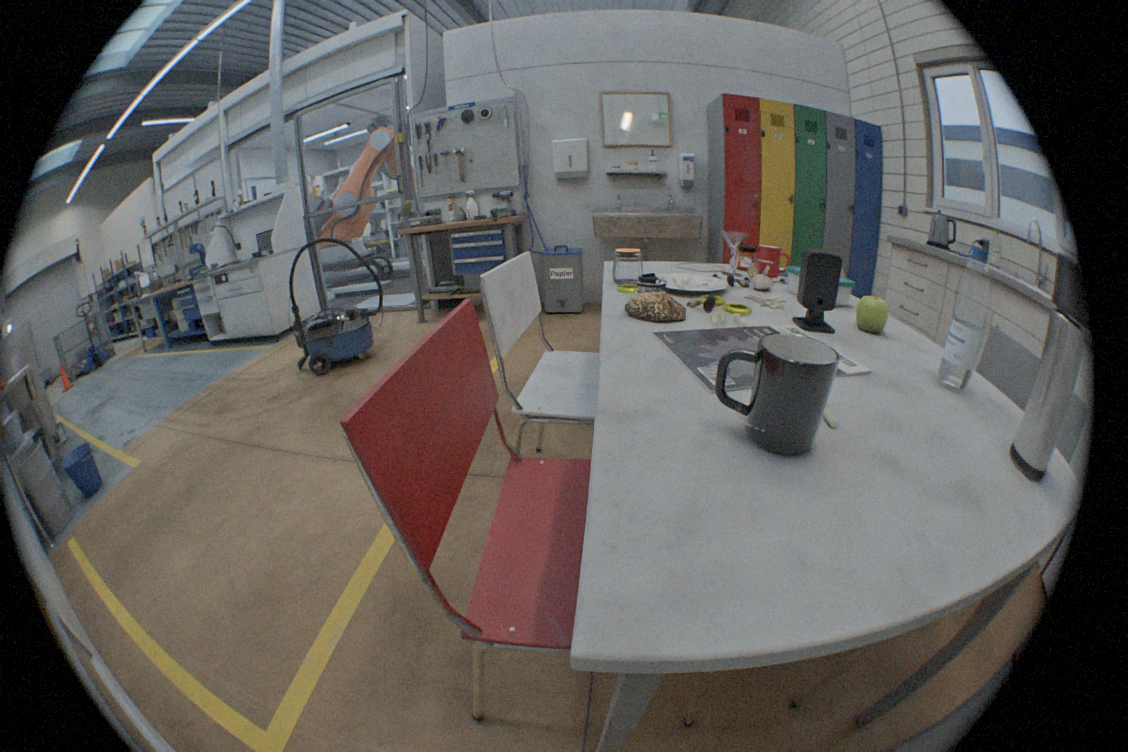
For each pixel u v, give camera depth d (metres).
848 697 0.516
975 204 1.169
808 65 2.145
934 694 0.374
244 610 0.835
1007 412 0.290
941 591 0.144
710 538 0.244
